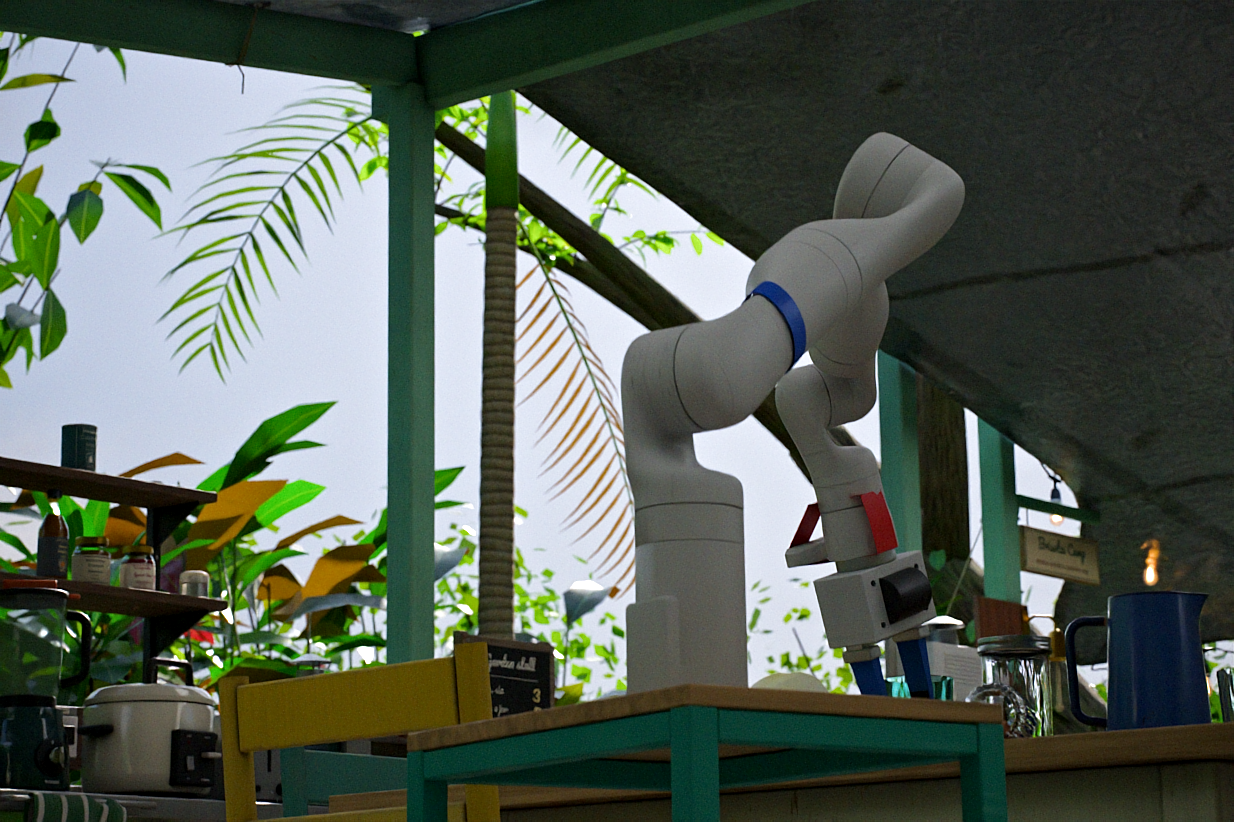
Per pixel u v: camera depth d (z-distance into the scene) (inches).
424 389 274.07
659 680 88.65
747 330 91.80
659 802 118.81
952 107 279.66
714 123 290.94
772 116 287.80
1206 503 368.38
